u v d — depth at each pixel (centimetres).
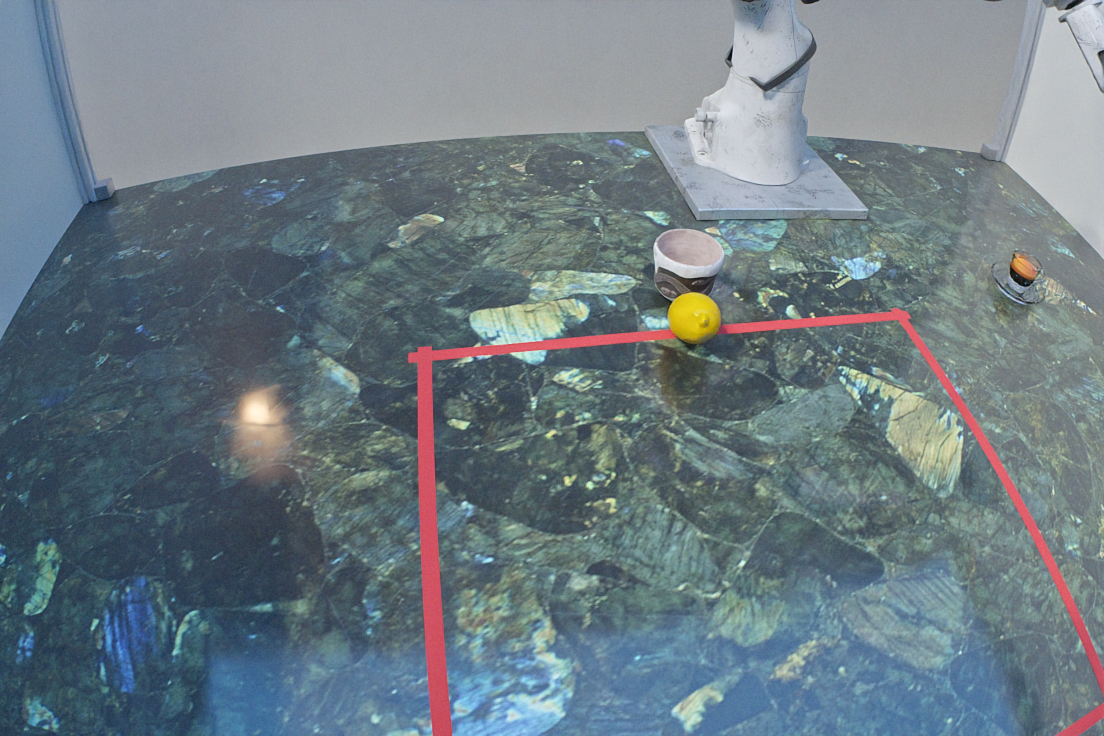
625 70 174.2
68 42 132.5
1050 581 48.4
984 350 71.4
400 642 46.2
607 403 63.9
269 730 39.9
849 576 50.6
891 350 70.6
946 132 197.4
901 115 191.8
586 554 52.3
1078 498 55.1
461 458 58.7
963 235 90.7
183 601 46.5
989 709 40.5
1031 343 72.9
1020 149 109.8
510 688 44.1
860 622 47.5
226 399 62.5
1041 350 72.0
